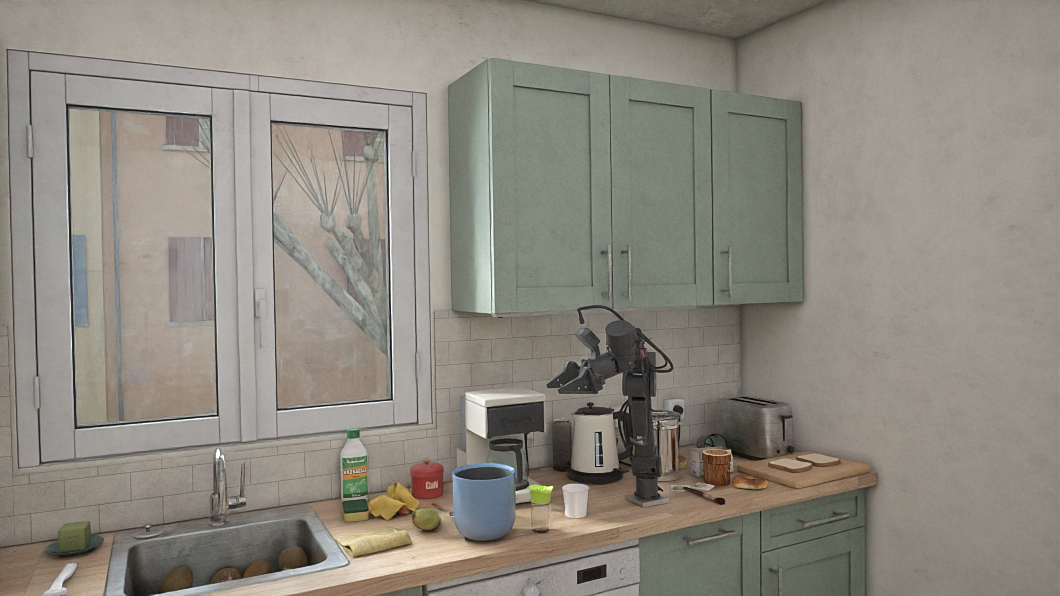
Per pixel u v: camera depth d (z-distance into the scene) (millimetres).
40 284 1802
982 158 2007
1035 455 1899
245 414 2020
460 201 2219
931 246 2148
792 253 2548
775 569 2169
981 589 2033
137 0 1892
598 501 2072
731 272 2359
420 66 2254
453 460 2306
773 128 2511
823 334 2510
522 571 1761
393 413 2231
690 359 2749
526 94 2064
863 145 2349
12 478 1766
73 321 1847
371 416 2199
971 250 2041
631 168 2235
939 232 2125
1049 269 1860
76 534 1712
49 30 1801
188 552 1839
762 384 2771
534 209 2080
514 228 2042
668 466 2257
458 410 2312
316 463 2108
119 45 1874
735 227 2434
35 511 1788
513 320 2400
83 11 1835
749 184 2462
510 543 1752
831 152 2462
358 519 1929
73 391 1849
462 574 1655
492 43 2367
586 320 2532
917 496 2205
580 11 2522
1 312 1762
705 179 2362
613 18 2586
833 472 2251
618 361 1637
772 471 2277
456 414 2309
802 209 2580
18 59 1775
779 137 2525
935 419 2149
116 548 1736
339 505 2070
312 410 2117
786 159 2539
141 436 1911
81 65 1838
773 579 2165
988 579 2015
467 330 2324
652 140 2271
